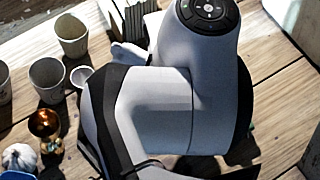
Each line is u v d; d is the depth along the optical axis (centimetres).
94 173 102.8
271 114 108.3
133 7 106.7
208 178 94.4
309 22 107.2
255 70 112.7
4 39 224.6
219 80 65.2
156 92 64.7
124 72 65.7
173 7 65.9
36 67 105.8
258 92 110.5
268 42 115.8
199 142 65.8
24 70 112.7
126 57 84.6
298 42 113.3
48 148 102.0
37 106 109.0
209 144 66.2
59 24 110.4
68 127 107.0
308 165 99.8
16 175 93.1
